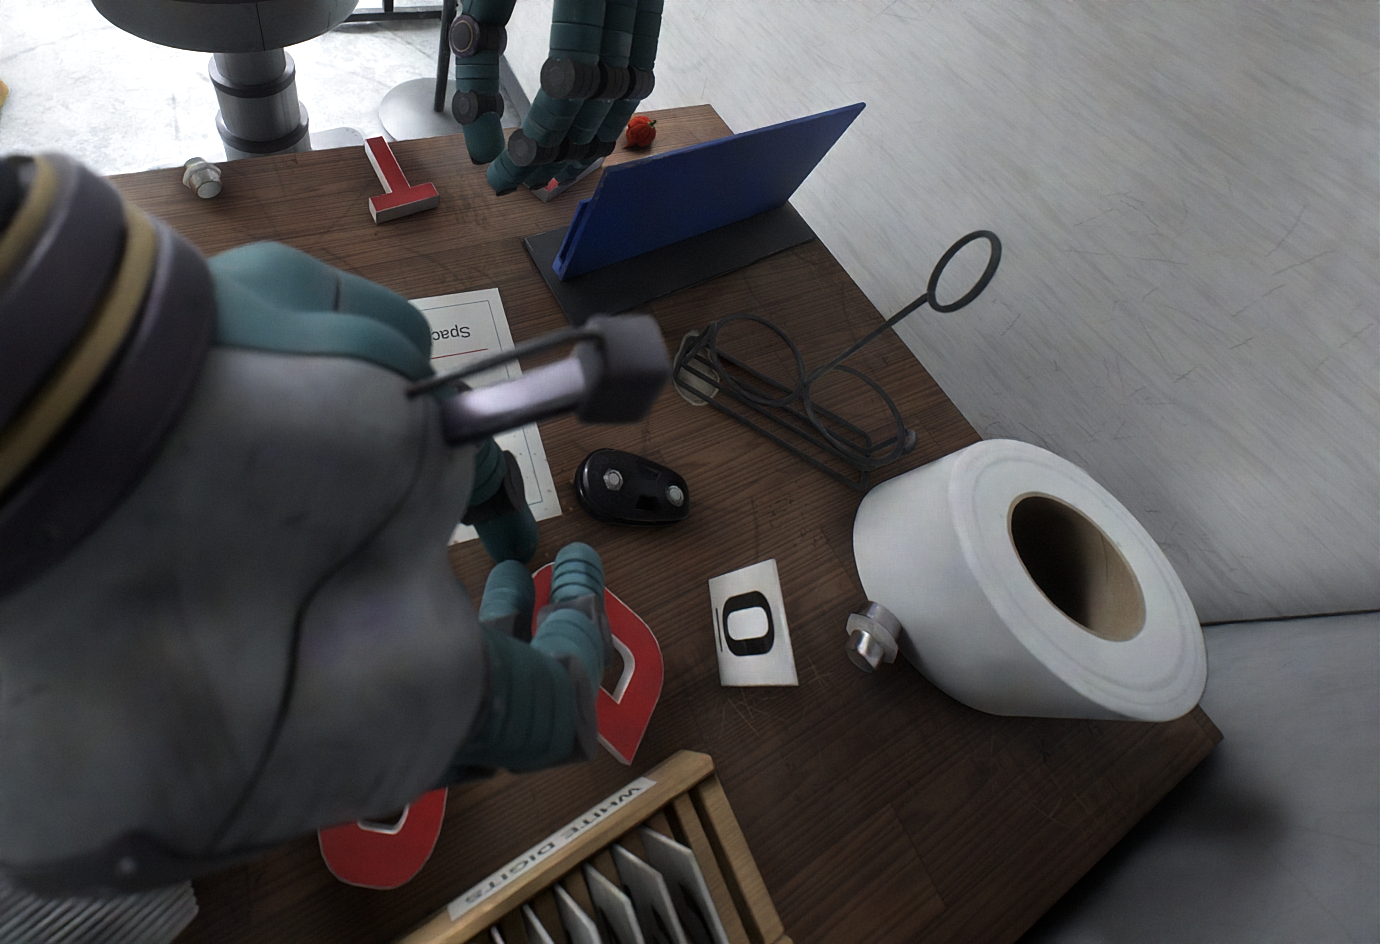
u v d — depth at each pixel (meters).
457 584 0.143
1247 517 0.560
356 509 0.123
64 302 0.092
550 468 0.449
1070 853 0.356
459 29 0.448
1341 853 0.310
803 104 0.958
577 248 0.514
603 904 0.274
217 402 0.116
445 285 0.538
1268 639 0.529
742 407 0.512
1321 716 0.411
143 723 0.100
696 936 0.265
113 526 0.103
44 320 0.089
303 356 0.130
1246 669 0.500
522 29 1.961
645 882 0.265
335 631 0.123
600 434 0.473
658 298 0.565
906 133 0.807
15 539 0.089
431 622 0.127
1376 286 0.471
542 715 0.166
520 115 2.085
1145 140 0.584
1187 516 0.600
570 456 0.458
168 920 0.235
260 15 0.680
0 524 0.087
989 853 0.350
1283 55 0.496
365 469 0.123
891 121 0.824
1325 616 0.525
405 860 0.294
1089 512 0.390
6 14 1.962
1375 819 0.320
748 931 0.298
